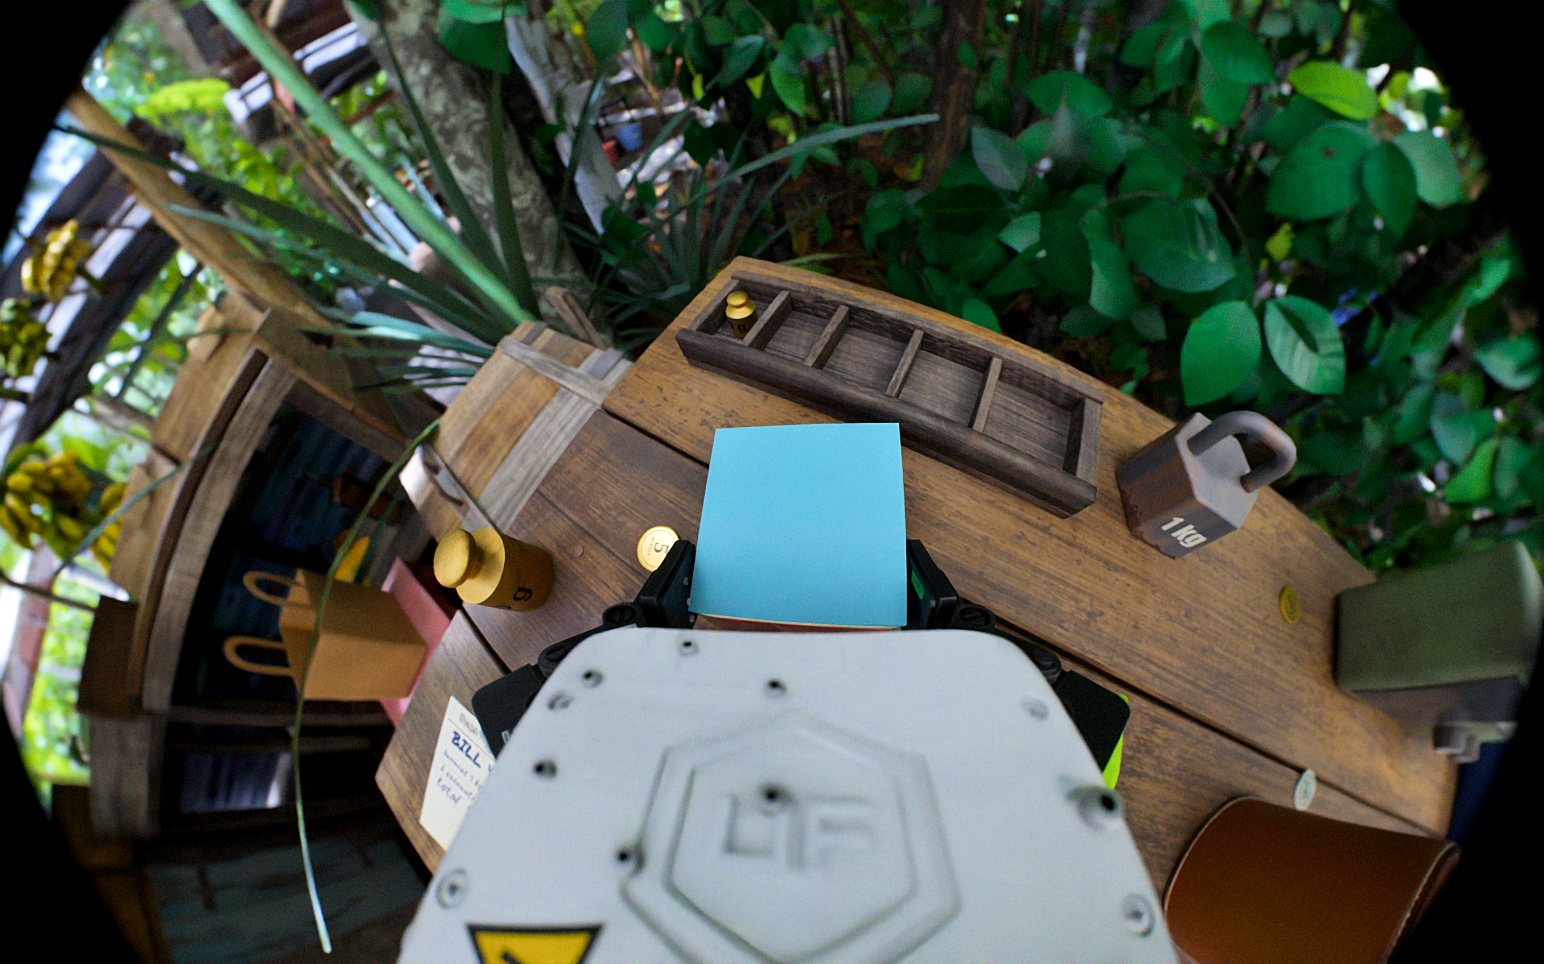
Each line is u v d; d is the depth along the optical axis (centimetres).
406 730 15.1
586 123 79.5
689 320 24.4
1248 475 8.9
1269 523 11.5
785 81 39.7
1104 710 5.8
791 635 7.0
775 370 18.2
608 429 21.6
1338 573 8.3
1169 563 12.7
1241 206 27.1
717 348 19.2
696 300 25.3
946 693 5.2
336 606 40.8
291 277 204.9
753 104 72.7
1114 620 12.5
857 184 142.8
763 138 89.8
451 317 83.7
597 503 19.5
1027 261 47.8
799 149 44.4
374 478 86.5
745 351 18.8
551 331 60.2
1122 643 12.0
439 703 15.7
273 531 74.9
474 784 13.4
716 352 19.5
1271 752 6.7
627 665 6.2
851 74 59.8
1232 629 10.3
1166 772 8.8
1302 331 18.3
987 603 14.3
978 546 15.3
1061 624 13.1
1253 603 10.3
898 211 69.9
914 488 17.0
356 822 53.5
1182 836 7.0
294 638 36.5
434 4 24.2
